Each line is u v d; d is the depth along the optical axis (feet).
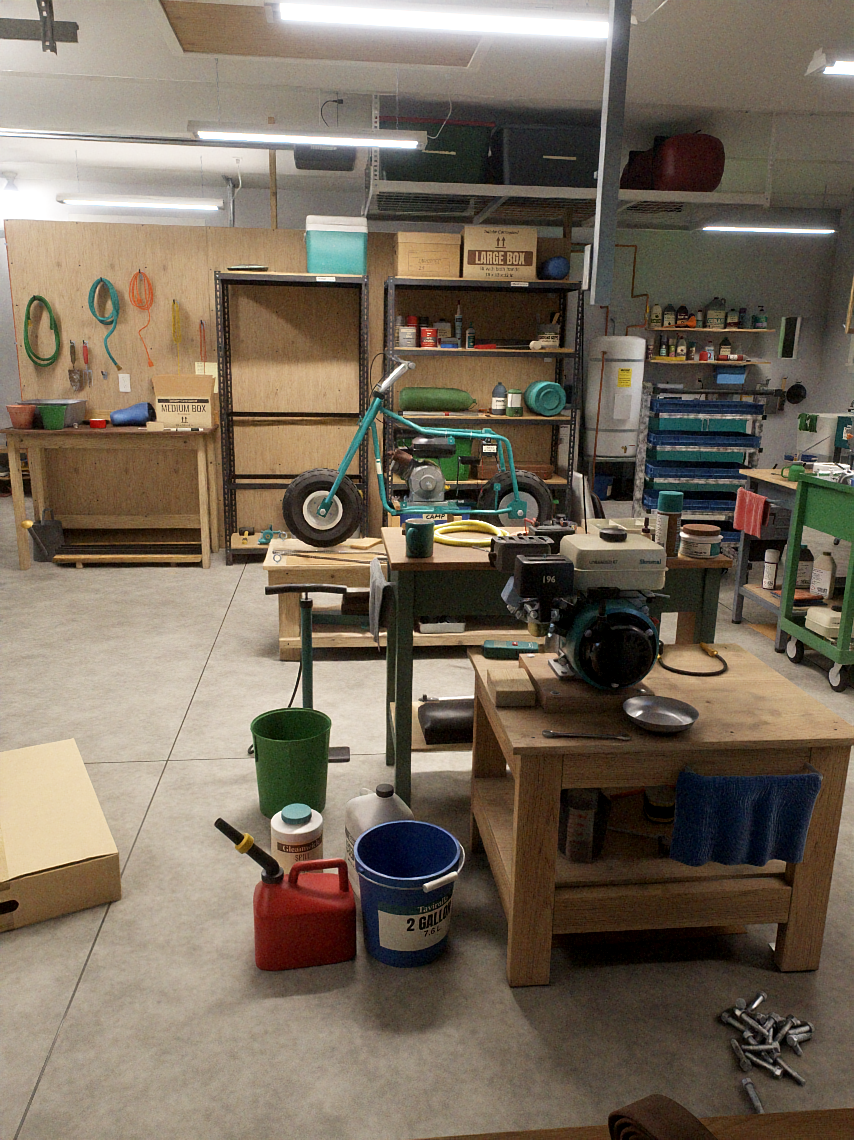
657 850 6.554
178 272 18.153
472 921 6.883
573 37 9.692
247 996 6.049
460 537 8.574
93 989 6.096
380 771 9.317
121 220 25.216
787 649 12.987
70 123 18.552
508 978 6.182
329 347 18.837
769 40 13.041
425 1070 5.455
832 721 6.117
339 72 14.802
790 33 12.758
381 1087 5.324
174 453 19.058
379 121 16.271
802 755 5.937
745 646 13.605
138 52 14.035
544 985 6.203
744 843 5.761
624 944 6.651
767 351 28.170
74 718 10.525
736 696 6.536
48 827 7.338
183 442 17.186
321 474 12.537
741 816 5.690
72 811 7.598
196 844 7.887
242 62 14.398
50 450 18.776
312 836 7.013
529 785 5.780
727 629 14.445
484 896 7.202
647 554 6.146
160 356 18.528
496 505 12.653
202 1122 5.069
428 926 6.278
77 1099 5.212
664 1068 5.508
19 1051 5.559
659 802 6.878
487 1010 5.958
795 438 28.995
